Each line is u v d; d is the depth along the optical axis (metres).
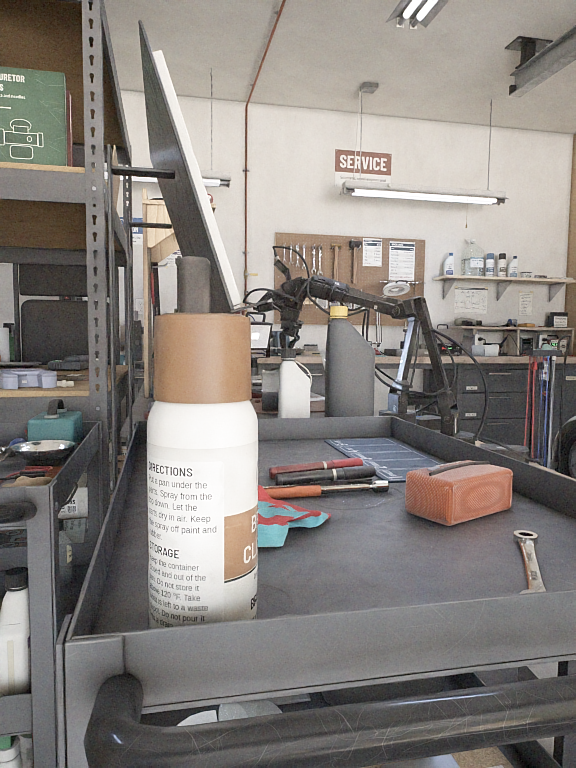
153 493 0.326
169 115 0.552
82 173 1.271
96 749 0.216
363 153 4.426
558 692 0.241
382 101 4.166
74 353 2.491
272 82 3.874
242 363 0.327
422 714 0.226
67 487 0.839
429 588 0.430
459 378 4.117
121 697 0.251
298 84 3.900
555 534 0.553
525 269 4.808
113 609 0.392
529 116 4.417
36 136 1.414
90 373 1.308
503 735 0.230
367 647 0.312
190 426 0.311
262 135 4.253
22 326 2.437
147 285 1.612
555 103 4.169
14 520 0.641
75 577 1.200
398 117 4.462
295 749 0.212
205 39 3.322
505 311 4.802
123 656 0.281
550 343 4.715
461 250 4.670
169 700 0.291
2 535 1.467
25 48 1.581
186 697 0.293
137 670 0.286
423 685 0.806
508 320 4.752
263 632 0.299
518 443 4.291
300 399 1.172
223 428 0.315
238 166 4.235
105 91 1.855
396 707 0.228
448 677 0.859
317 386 3.920
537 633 0.335
